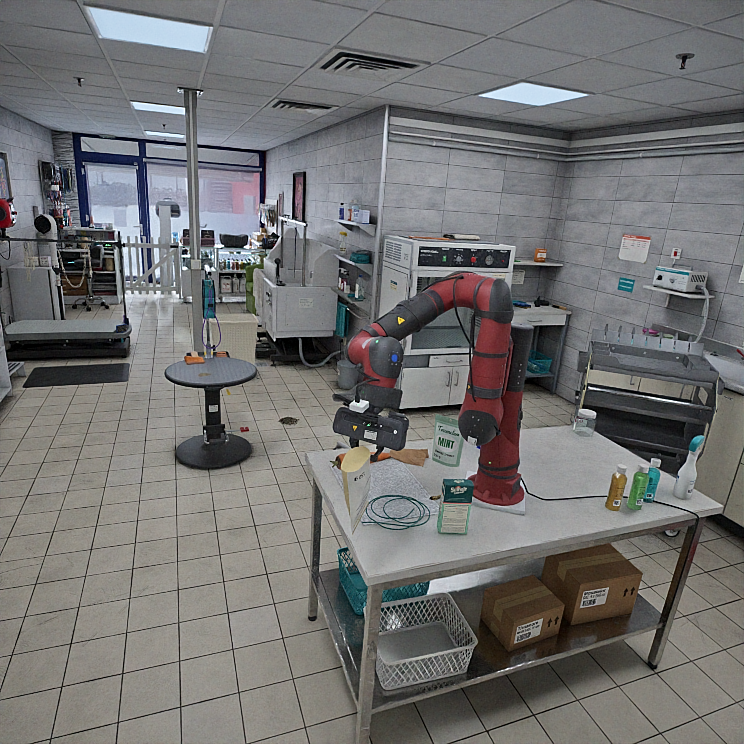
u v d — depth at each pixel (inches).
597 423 131.81
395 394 52.24
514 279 208.31
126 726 69.73
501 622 75.54
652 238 165.64
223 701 74.26
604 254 184.61
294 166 299.82
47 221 225.60
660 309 164.12
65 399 172.57
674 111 147.05
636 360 122.91
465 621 72.30
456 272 62.06
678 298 157.99
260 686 76.98
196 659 80.64
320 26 96.73
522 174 195.02
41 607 88.14
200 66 135.01
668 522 71.20
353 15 89.68
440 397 181.63
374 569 56.78
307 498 126.16
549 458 85.51
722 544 119.45
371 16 89.54
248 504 121.97
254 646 83.77
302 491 129.00
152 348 233.33
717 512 74.60
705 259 149.26
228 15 94.09
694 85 117.88
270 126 246.28
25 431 148.86
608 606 81.27
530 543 63.15
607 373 155.33
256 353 232.99
